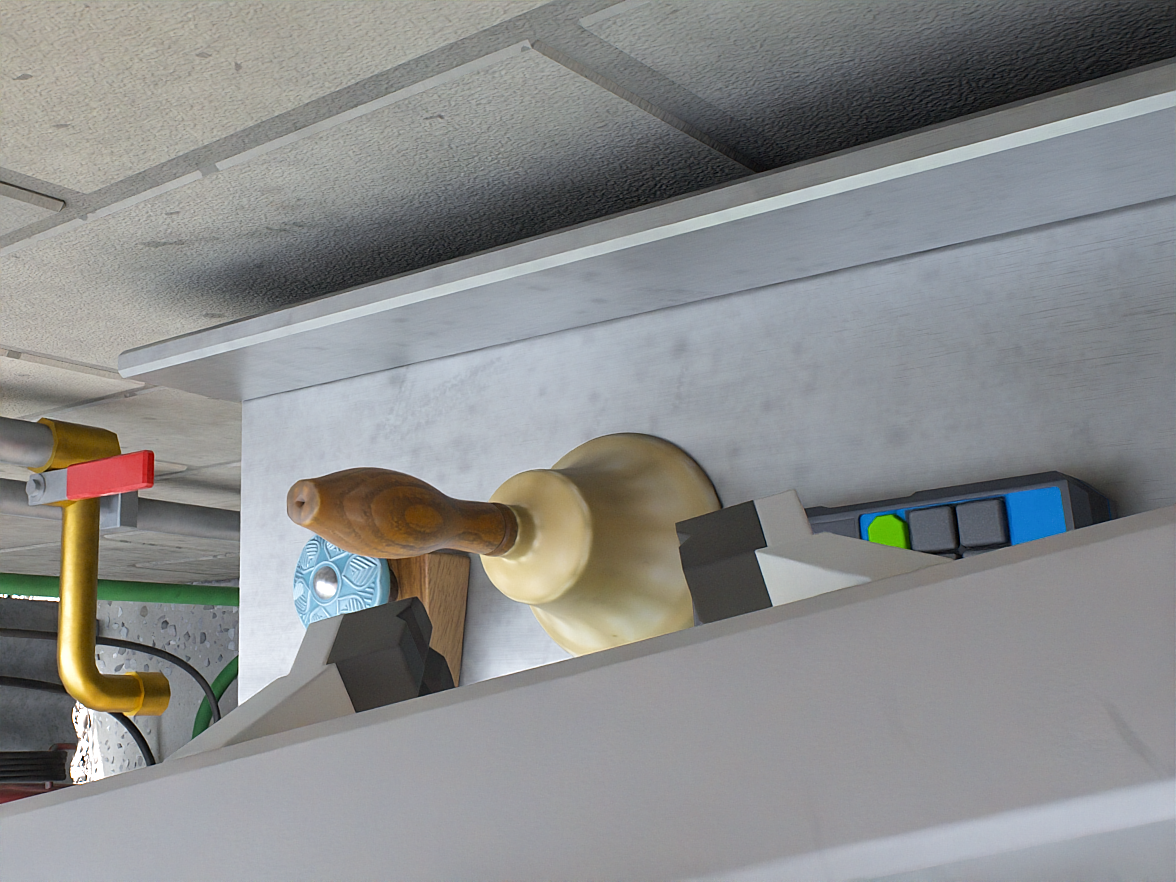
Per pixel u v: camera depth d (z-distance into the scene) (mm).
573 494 451
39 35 394
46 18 385
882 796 94
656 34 391
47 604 2049
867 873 91
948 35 391
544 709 121
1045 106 349
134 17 384
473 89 425
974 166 368
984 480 414
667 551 464
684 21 384
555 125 451
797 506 162
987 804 89
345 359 570
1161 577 105
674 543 464
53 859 129
